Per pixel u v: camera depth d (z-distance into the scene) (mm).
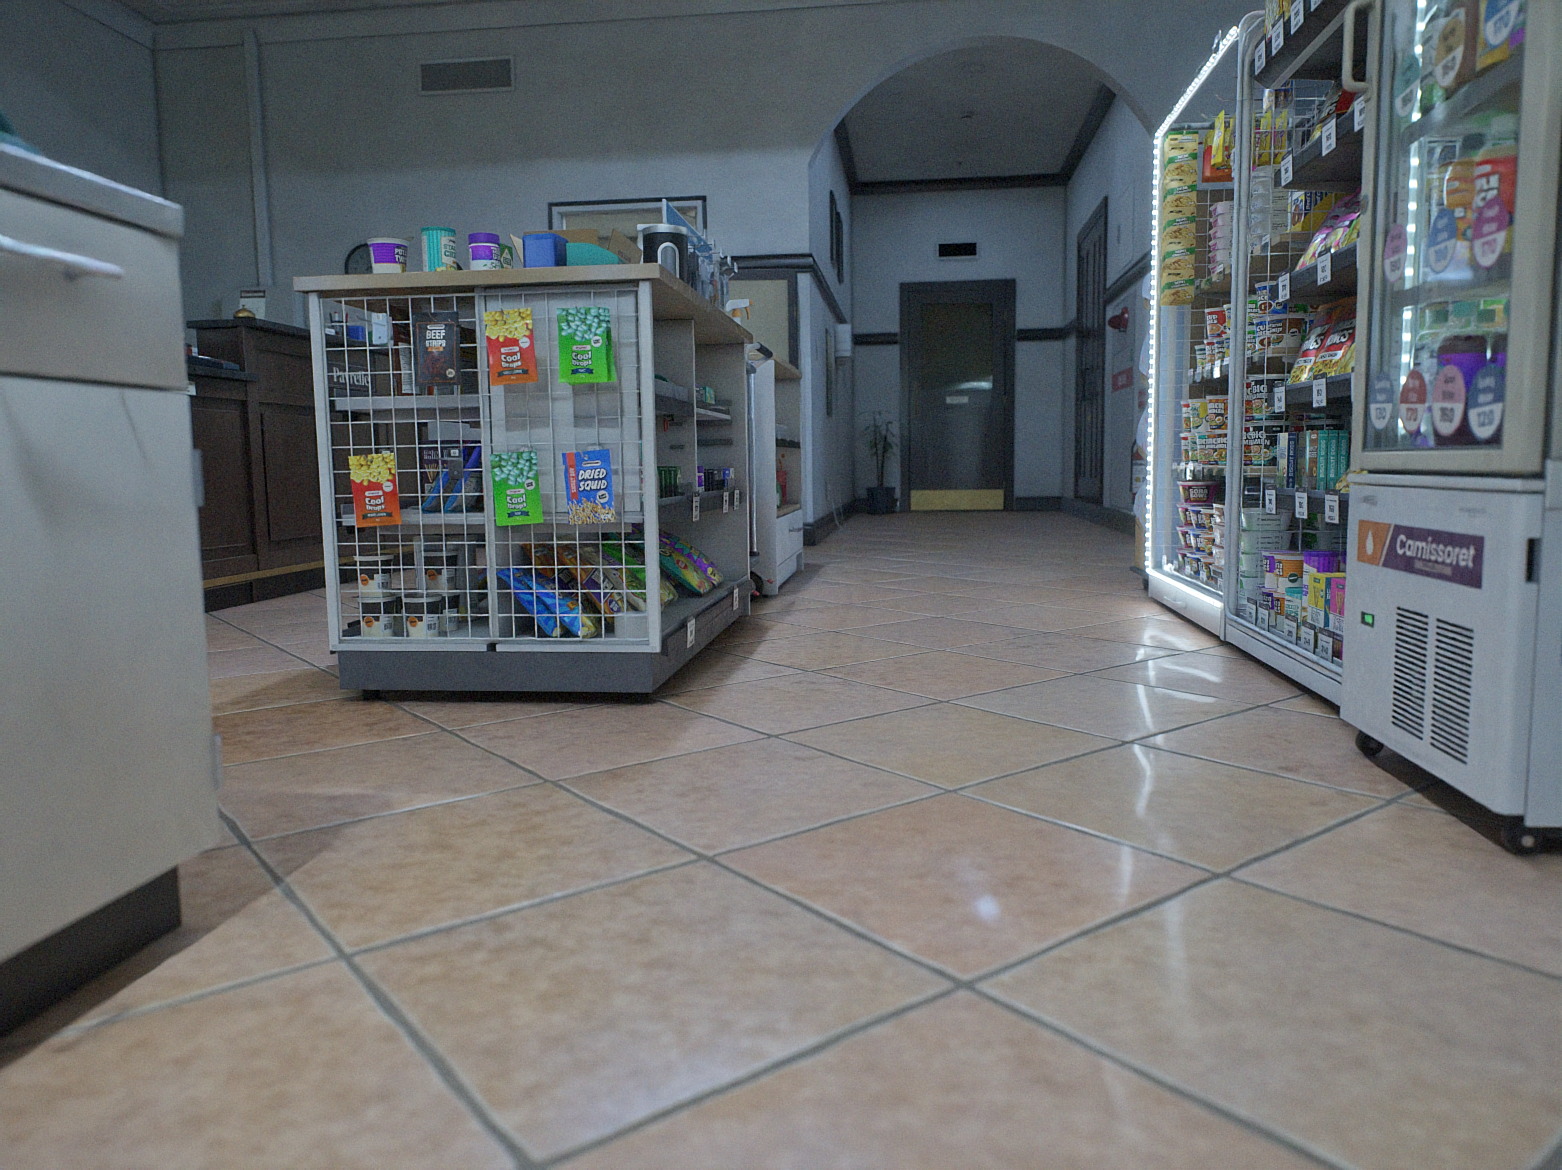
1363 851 1408
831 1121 850
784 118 6406
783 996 1050
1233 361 2818
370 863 1420
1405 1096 871
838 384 8579
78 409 1023
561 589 2416
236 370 4013
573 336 2176
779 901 1277
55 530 996
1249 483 3766
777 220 6474
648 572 2278
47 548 987
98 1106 885
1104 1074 909
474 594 2696
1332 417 2887
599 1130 843
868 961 1120
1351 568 1828
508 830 1540
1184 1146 813
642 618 2384
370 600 2423
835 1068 924
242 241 6880
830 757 1894
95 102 6339
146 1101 891
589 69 6509
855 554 6001
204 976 1110
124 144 6570
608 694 2442
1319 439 2496
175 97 6830
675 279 2340
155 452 1127
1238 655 2801
